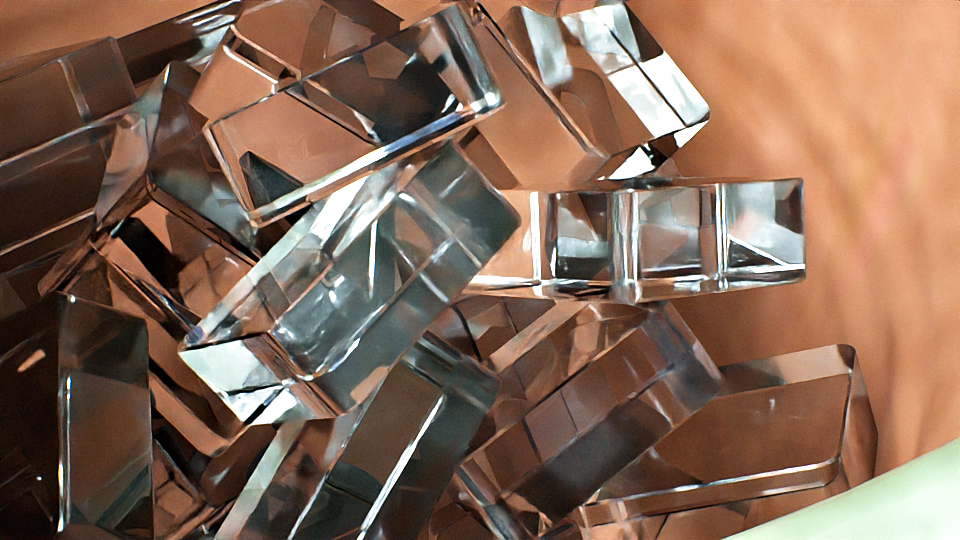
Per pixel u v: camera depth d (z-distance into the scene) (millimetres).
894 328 382
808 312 424
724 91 440
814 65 414
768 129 432
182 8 476
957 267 362
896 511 157
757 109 434
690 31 443
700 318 469
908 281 382
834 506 159
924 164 380
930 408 352
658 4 446
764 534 157
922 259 377
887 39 391
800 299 428
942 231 370
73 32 468
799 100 419
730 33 432
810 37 413
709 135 450
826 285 416
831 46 407
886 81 392
